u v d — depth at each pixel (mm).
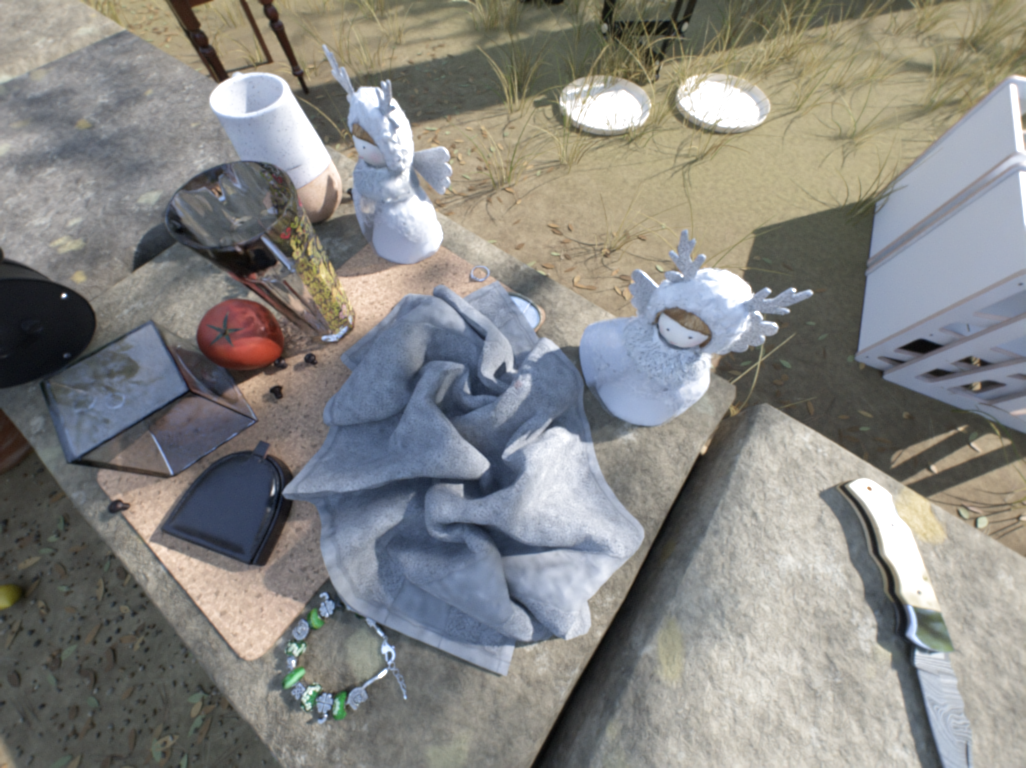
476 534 237
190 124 491
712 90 1740
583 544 253
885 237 1276
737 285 205
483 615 226
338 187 396
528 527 237
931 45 1736
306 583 264
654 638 254
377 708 238
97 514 287
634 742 231
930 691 236
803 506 289
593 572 239
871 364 1132
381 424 309
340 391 300
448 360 323
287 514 280
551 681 244
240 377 331
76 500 292
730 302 203
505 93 1636
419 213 342
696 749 229
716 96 1720
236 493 270
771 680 244
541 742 239
